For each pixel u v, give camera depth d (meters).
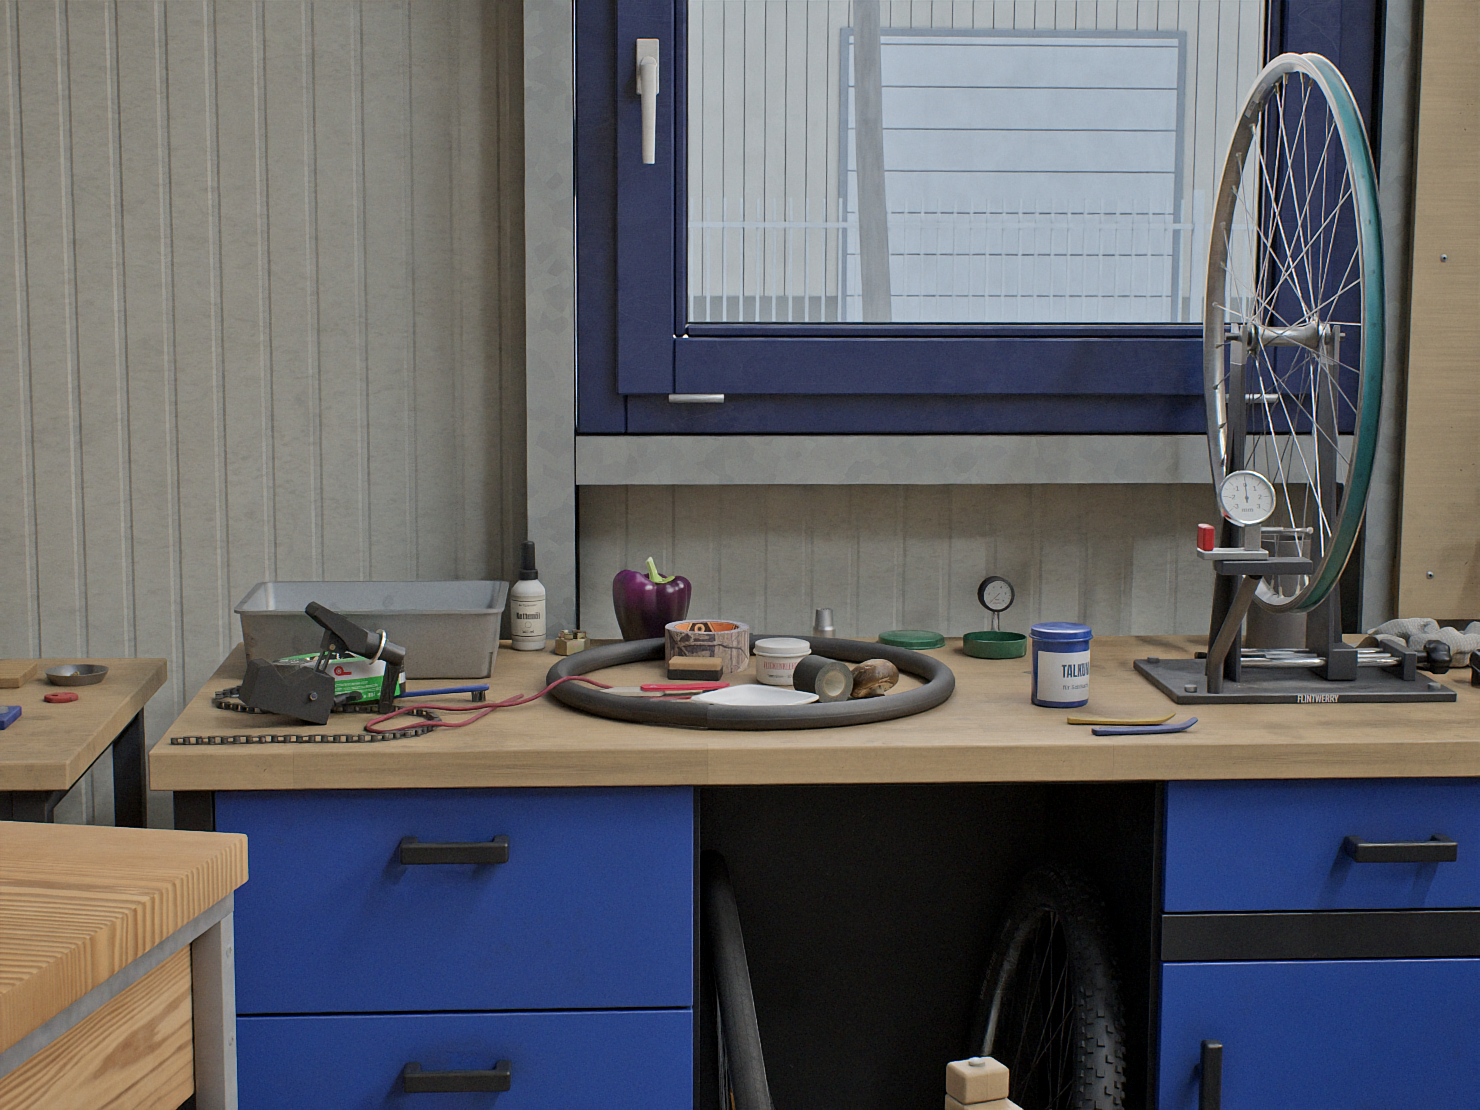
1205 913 2.547
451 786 2.451
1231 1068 2.568
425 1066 2.510
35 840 1.678
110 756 3.228
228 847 1.668
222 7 3.105
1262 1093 2.574
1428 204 3.073
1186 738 2.516
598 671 2.874
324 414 3.185
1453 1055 2.582
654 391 3.077
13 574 3.187
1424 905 2.557
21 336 3.146
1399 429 3.139
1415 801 2.541
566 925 2.499
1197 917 2.543
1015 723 2.587
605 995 2.512
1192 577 3.292
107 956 1.480
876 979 3.178
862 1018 3.184
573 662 2.811
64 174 3.122
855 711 2.562
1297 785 2.530
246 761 2.433
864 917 3.166
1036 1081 3.212
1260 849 2.537
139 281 3.145
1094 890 2.779
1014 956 3.065
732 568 3.248
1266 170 3.106
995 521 3.264
